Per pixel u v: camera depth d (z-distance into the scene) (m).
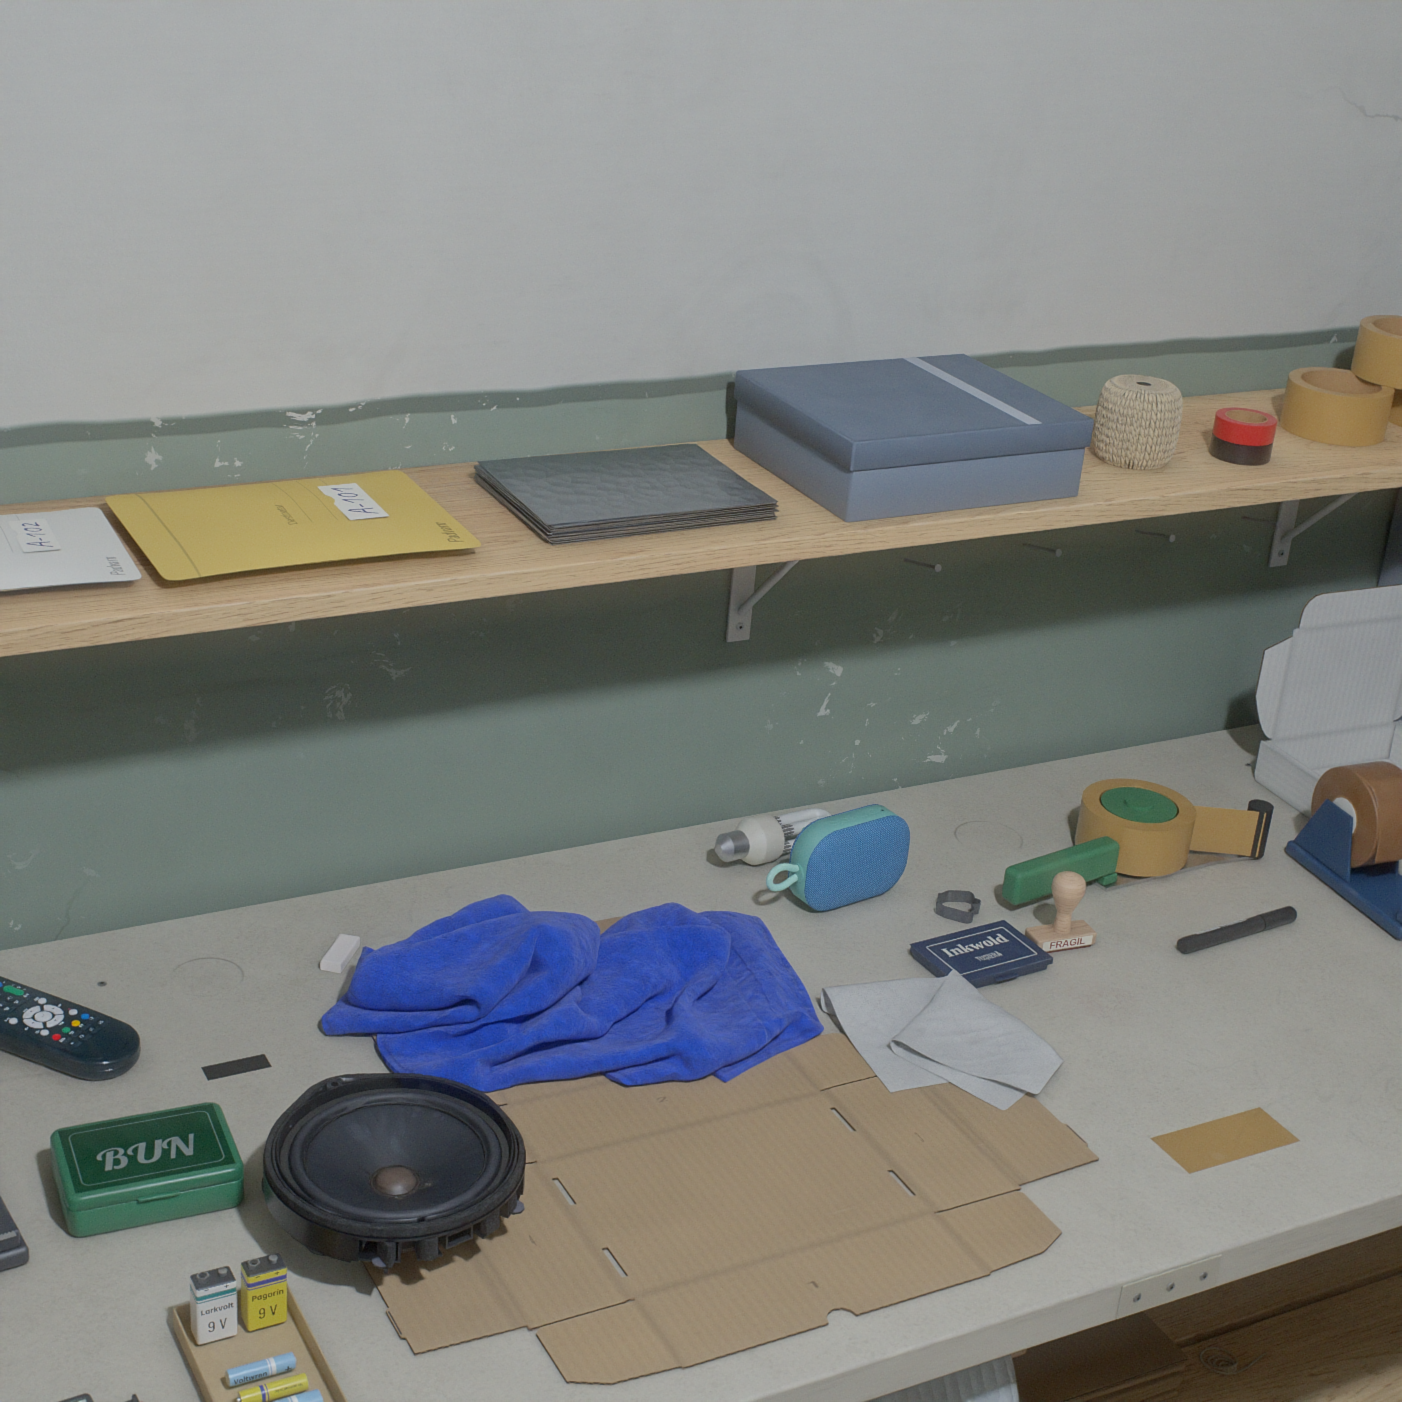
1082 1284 1.529
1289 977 1.928
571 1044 1.728
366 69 1.673
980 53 1.924
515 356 1.831
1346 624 2.245
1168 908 2.023
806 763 2.161
